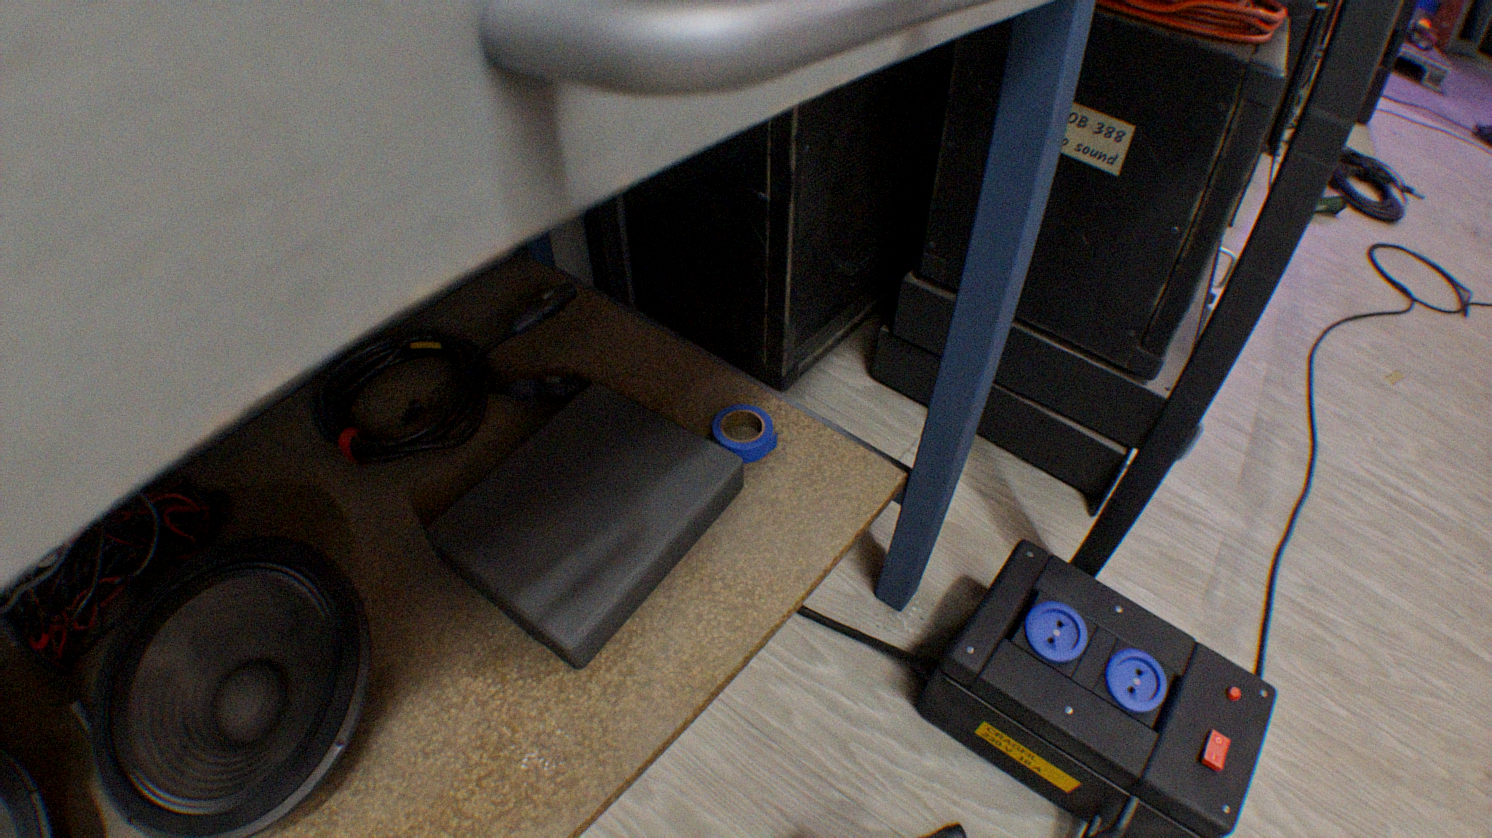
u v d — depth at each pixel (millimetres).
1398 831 450
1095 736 459
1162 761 437
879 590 691
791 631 681
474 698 434
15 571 56
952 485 554
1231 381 923
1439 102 2371
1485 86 2993
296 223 70
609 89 70
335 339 81
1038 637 523
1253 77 426
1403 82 2533
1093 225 600
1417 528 705
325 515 543
